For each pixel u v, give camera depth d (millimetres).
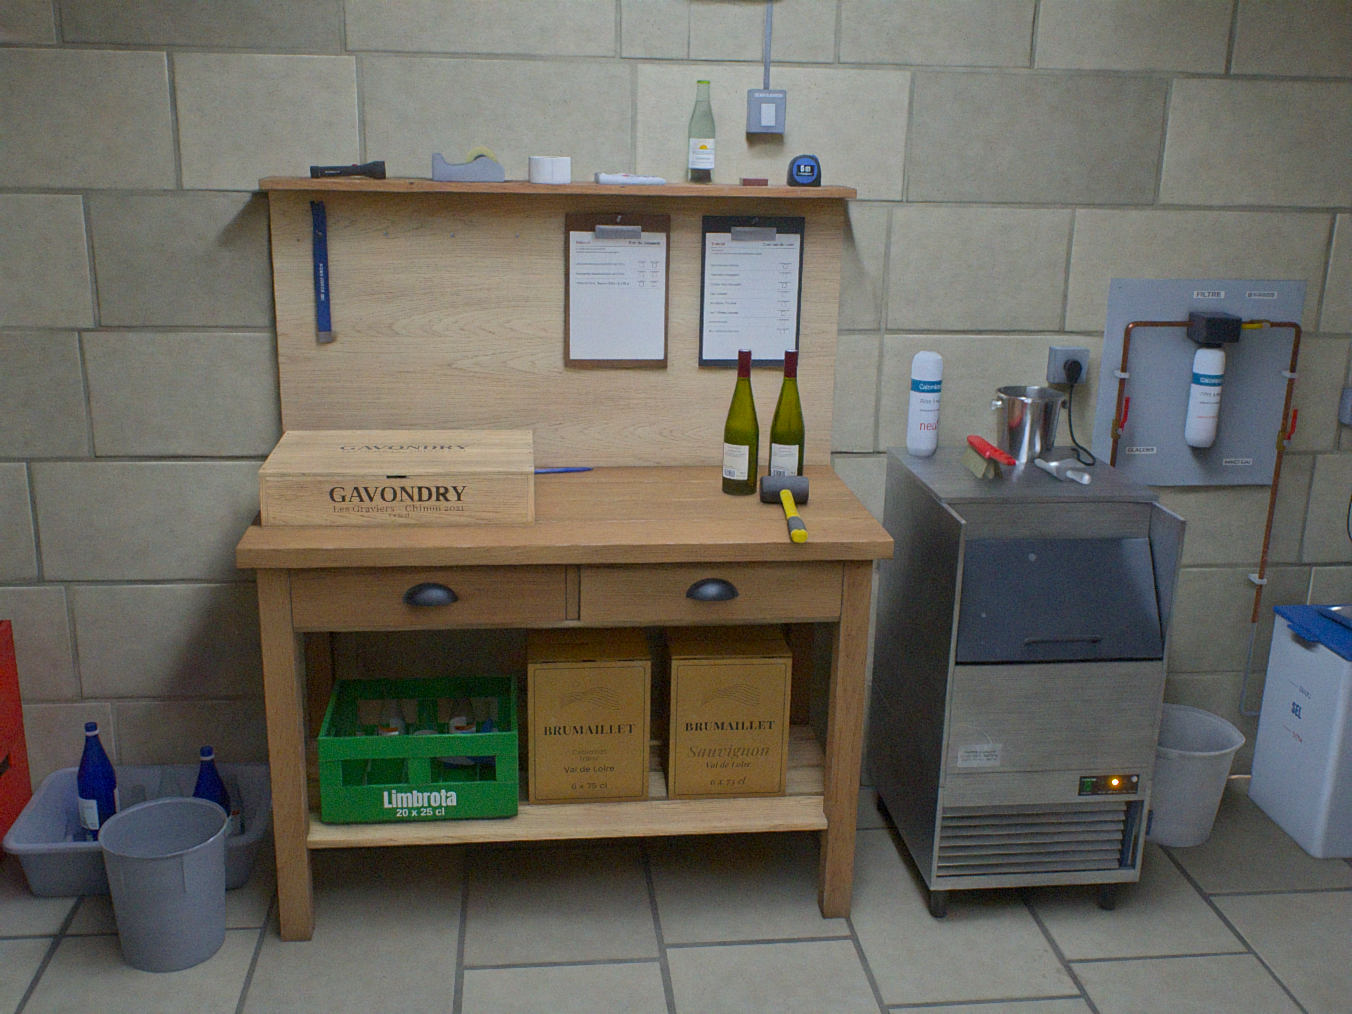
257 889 3004
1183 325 3199
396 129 2934
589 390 3116
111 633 3182
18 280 2938
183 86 2864
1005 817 2872
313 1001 2638
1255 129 3136
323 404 3060
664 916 2939
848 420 3228
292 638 2633
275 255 2958
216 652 3222
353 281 2991
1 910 2908
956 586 2702
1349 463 3401
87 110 2857
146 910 2659
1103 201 3146
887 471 3194
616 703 2880
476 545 2591
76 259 2939
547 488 2982
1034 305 3197
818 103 3014
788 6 2949
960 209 3116
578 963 2777
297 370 3033
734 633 2998
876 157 3061
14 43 2810
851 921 2942
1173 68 3077
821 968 2776
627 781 2935
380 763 2951
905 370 3208
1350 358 3326
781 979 2738
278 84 2882
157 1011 2598
